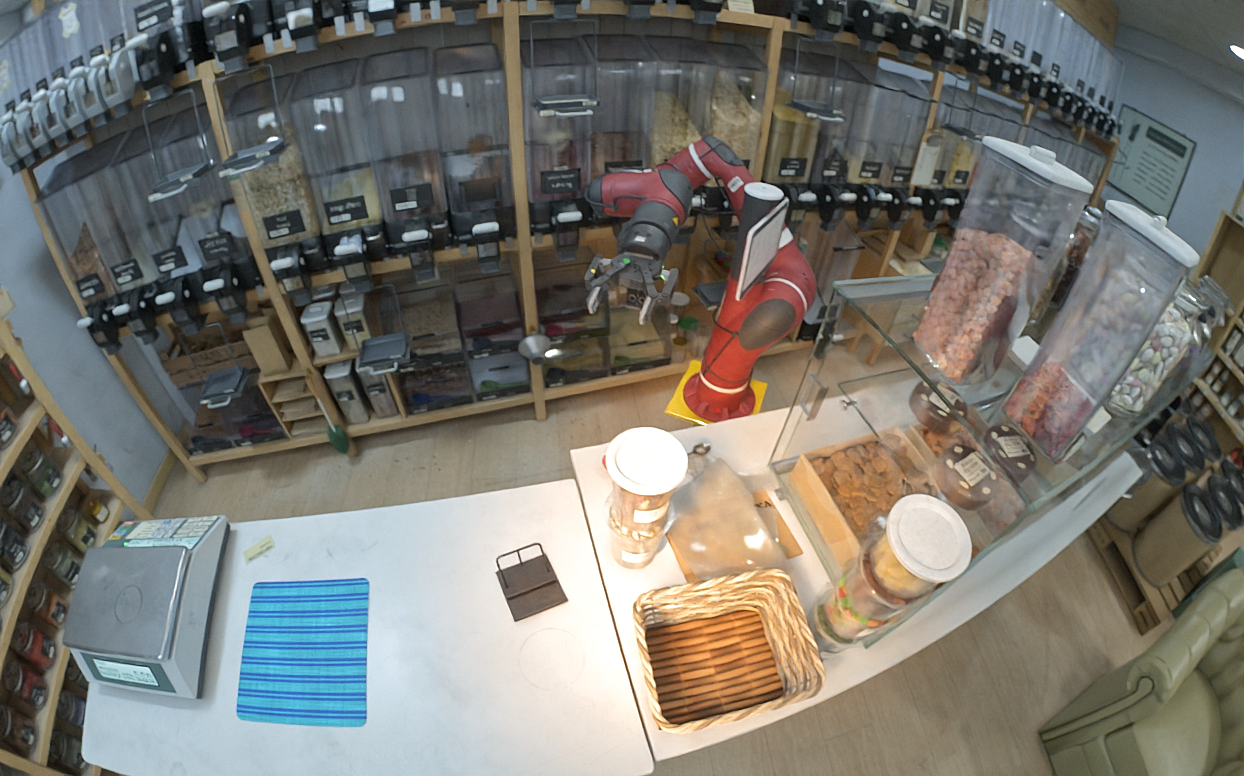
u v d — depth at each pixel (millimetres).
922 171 1833
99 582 532
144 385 1679
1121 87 2270
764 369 2504
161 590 561
